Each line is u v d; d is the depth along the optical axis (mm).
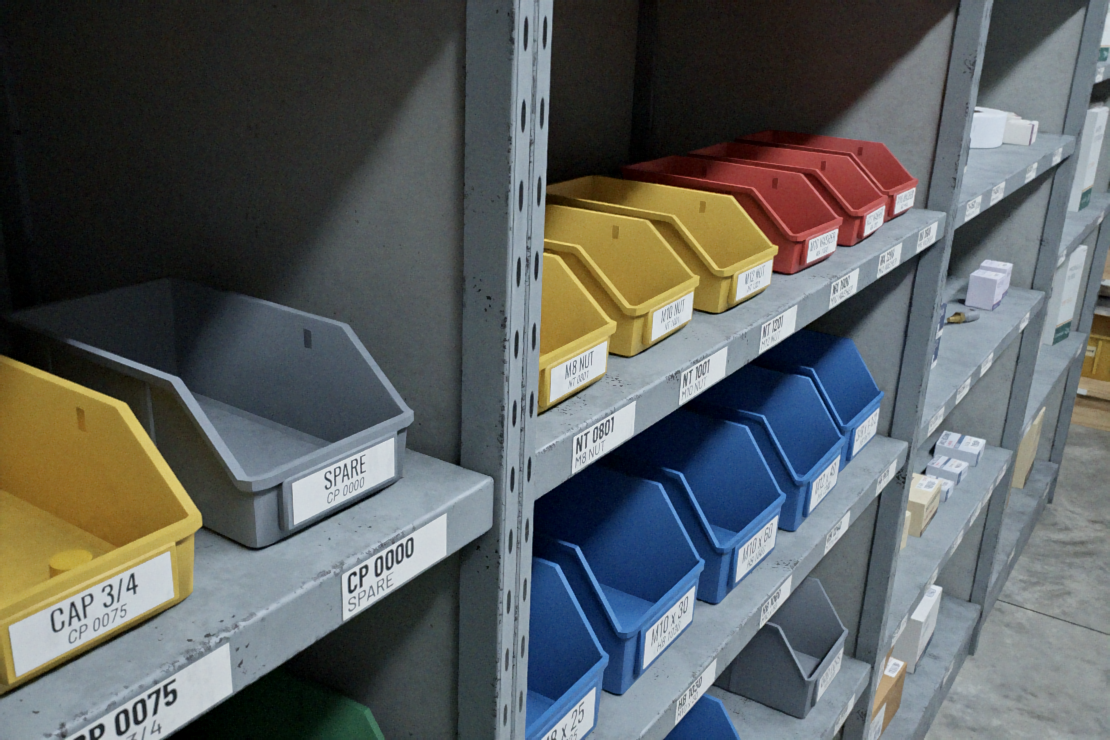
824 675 1421
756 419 1148
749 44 1398
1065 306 2852
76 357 538
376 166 583
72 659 420
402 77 557
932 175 1312
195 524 448
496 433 579
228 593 468
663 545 994
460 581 624
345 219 606
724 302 877
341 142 592
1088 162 2560
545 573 846
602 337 702
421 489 567
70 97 711
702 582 1027
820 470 1184
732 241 959
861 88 1336
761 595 1050
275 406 620
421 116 558
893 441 1414
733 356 835
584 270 765
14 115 744
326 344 584
